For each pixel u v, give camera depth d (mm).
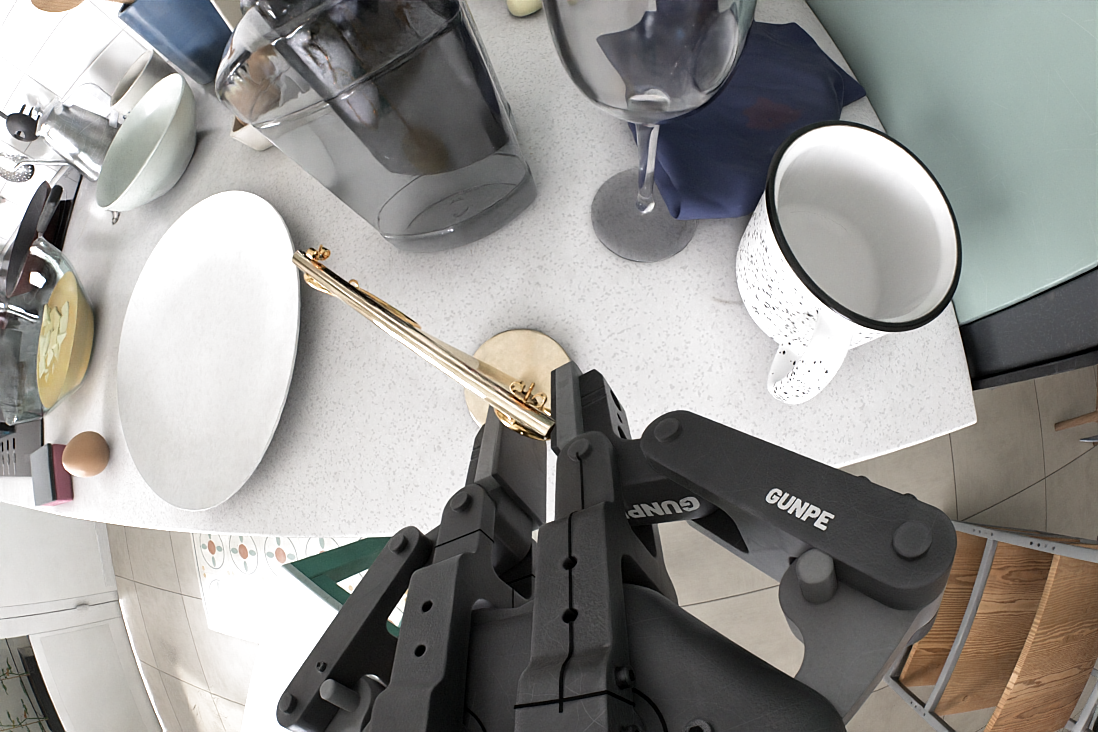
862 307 206
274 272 255
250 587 1173
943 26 136
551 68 266
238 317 264
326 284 112
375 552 569
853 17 209
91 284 327
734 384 217
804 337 184
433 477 231
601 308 234
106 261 325
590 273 238
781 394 173
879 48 199
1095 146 74
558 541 68
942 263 142
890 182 163
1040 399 904
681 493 82
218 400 256
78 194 382
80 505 282
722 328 223
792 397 169
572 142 253
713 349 222
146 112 295
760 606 973
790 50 216
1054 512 825
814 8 249
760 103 218
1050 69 82
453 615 66
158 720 1138
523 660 59
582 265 239
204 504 231
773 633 953
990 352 188
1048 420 886
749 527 63
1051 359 137
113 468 276
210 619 1177
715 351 221
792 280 156
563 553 65
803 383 157
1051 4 62
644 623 55
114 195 287
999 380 172
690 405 219
